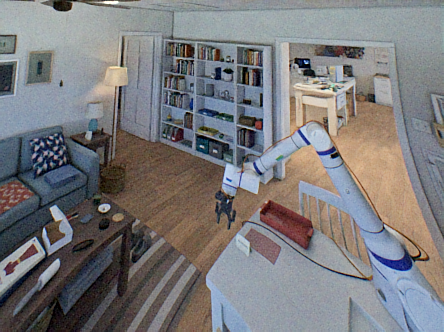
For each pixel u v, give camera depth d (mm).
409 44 3538
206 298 2572
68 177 3210
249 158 4602
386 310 1878
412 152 3481
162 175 4256
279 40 4520
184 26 5825
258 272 1833
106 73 4525
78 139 4018
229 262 1861
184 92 5243
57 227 2561
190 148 5045
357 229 3541
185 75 5269
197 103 5098
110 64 4775
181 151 5118
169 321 2435
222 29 5227
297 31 4369
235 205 3618
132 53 6130
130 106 6004
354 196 1752
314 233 2176
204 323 2448
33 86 3834
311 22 4255
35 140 3472
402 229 3762
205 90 5274
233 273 1805
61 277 2181
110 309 2501
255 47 4726
